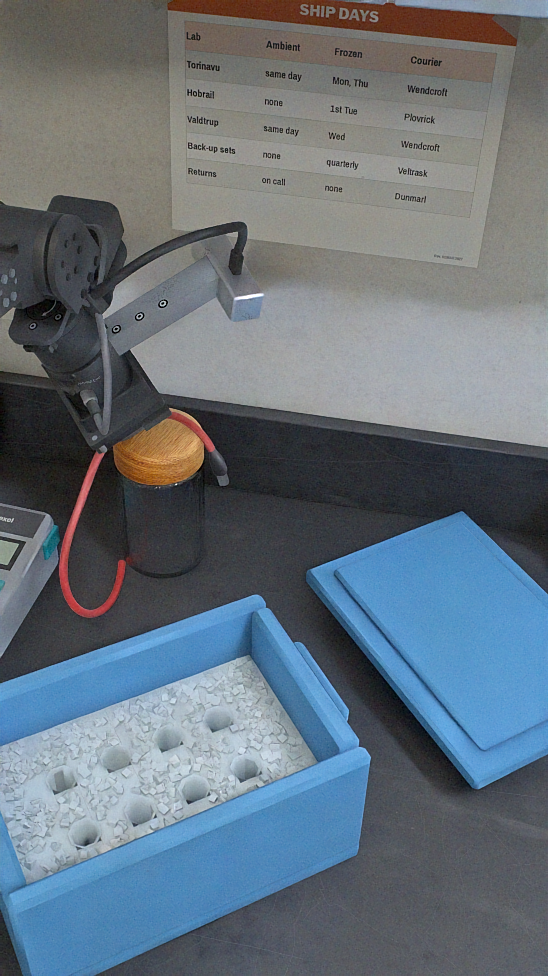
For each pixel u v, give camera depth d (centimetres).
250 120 93.9
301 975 78.0
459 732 88.3
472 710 89.0
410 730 94.3
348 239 99.1
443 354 104.9
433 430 110.8
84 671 82.9
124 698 87.0
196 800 83.5
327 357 107.8
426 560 102.0
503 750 87.1
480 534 106.0
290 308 105.1
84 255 79.3
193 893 76.8
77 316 82.6
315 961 78.8
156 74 93.2
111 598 104.2
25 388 114.6
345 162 94.6
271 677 87.5
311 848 80.8
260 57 90.4
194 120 94.9
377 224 97.6
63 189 102.0
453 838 86.5
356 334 105.5
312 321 105.5
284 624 103.2
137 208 101.7
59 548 110.3
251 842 76.3
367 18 86.7
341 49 88.6
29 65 95.0
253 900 81.5
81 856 76.6
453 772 91.1
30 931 70.2
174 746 86.3
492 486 110.3
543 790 90.0
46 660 99.3
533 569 109.4
